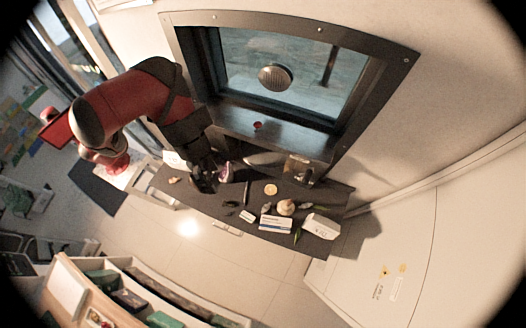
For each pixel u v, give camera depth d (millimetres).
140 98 225
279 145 615
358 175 705
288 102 723
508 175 218
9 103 1693
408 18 191
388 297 412
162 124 288
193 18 336
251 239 1561
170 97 259
